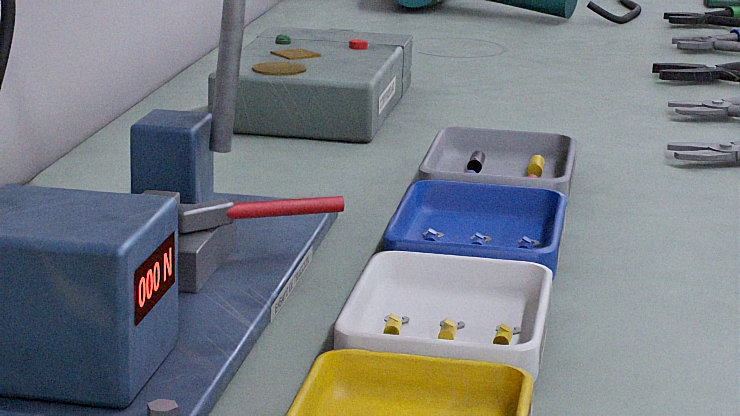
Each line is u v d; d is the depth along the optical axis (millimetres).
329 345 675
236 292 705
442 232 819
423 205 849
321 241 805
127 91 1090
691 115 1110
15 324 576
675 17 1440
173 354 634
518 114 1097
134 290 574
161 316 612
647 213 877
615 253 807
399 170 947
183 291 704
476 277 726
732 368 664
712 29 1444
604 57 1302
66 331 573
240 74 1008
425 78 1201
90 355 574
